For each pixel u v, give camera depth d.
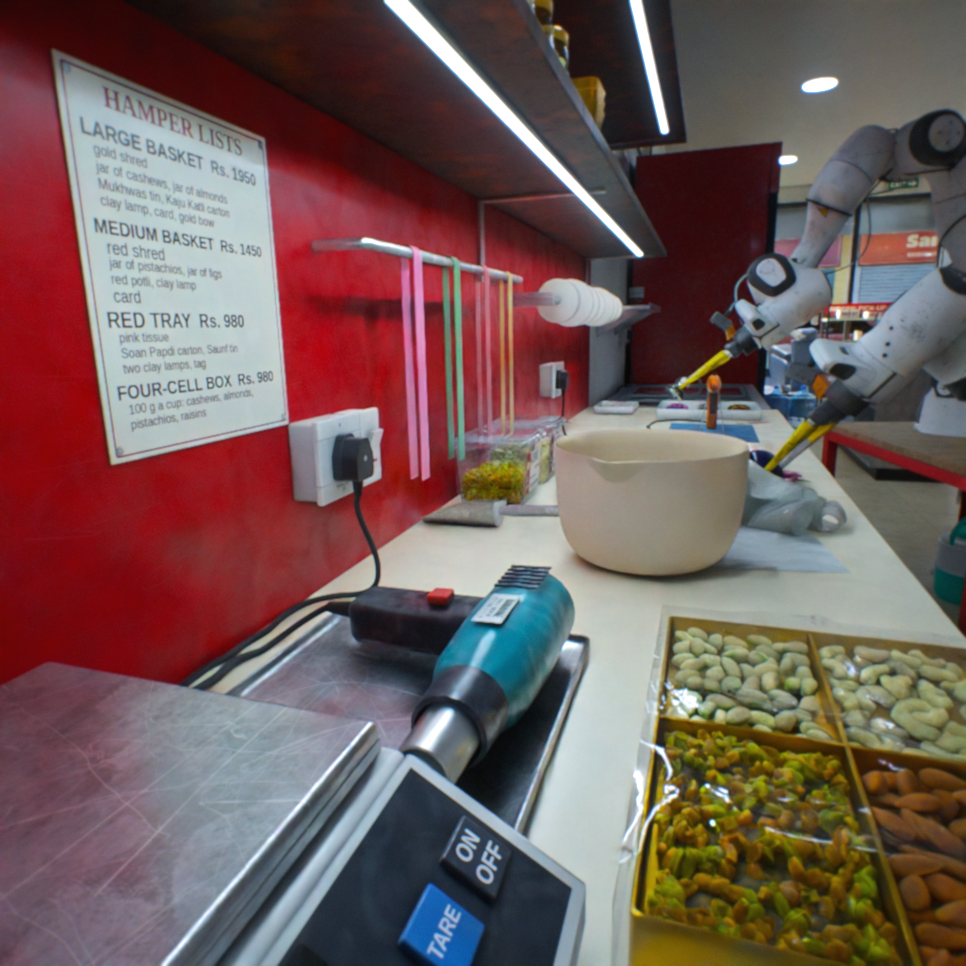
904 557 3.316
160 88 0.488
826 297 1.394
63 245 0.421
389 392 0.866
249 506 0.607
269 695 0.513
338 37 0.513
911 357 0.878
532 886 0.278
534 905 0.271
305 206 0.668
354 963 0.219
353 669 0.550
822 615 0.639
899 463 1.393
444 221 1.015
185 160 0.511
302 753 0.278
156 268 0.489
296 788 0.256
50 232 0.412
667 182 3.239
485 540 0.890
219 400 0.559
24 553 0.406
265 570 0.634
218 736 0.291
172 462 0.516
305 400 0.684
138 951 0.190
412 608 0.541
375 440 0.744
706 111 4.631
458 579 0.752
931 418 1.534
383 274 0.834
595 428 1.862
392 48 0.535
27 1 0.392
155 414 0.495
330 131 0.705
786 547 0.832
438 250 0.998
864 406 0.945
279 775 0.264
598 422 1.979
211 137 0.536
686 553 0.702
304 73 0.582
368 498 0.825
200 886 0.212
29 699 0.324
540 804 0.393
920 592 0.688
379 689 0.518
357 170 0.761
